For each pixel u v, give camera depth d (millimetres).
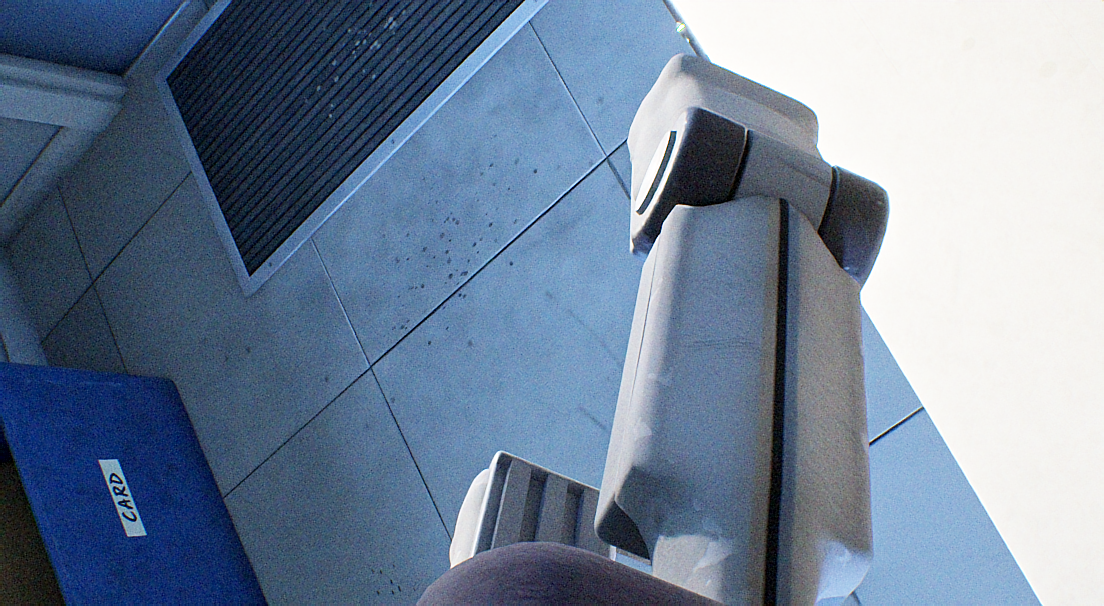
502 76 1754
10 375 1870
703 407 80
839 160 504
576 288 1676
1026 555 458
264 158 2008
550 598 52
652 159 110
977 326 471
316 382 1935
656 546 75
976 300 472
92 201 2263
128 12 2093
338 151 1915
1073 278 452
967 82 476
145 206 2177
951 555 1386
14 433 1814
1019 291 463
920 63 486
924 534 1405
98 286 2244
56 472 1829
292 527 1955
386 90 1865
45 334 2332
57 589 1970
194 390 2091
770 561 70
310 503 1935
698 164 101
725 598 68
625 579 55
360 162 1892
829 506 77
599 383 1652
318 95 1943
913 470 1414
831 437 82
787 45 518
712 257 94
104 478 1887
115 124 2233
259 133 2014
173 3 2123
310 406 1941
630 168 1634
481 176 1769
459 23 1792
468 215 1780
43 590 1960
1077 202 452
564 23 1698
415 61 1836
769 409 80
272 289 1994
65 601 1711
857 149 500
